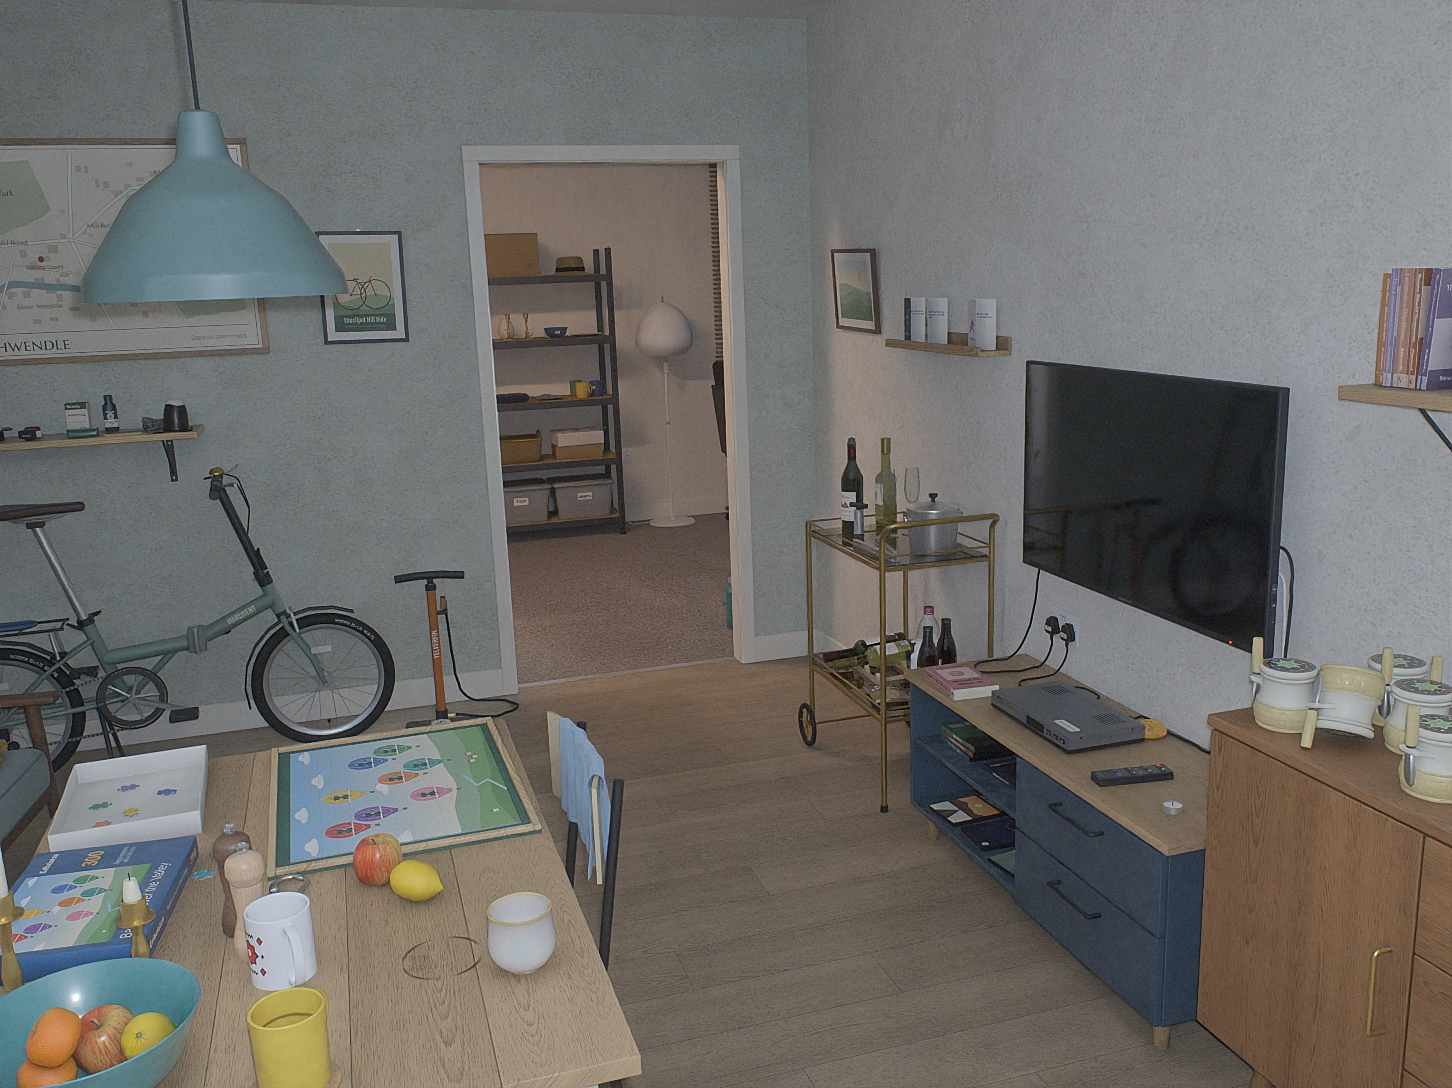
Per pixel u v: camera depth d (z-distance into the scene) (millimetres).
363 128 4434
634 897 3331
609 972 2977
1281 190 2544
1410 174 2240
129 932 1678
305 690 4755
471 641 4916
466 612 4888
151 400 4394
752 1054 2646
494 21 4499
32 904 1765
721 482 8581
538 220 7863
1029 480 3391
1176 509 2800
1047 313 3418
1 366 4230
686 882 3403
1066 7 3195
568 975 1605
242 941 1661
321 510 4644
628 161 4742
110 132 4195
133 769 2311
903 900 3267
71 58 4119
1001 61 3518
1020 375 3584
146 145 4225
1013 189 3523
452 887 1849
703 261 8241
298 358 4516
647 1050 2673
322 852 1959
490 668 4962
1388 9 2251
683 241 8174
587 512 7987
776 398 5112
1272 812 2115
